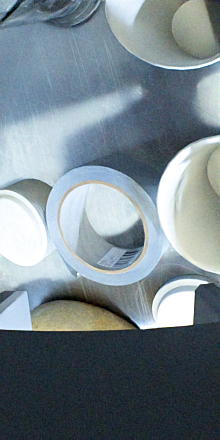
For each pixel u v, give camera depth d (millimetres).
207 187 253
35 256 326
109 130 289
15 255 338
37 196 320
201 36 215
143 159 286
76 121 300
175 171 189
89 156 309
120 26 163
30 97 312
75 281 379
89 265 299
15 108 326
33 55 292
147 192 248
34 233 312
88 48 266
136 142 282
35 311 384
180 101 251
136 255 300
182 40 223
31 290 423
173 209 203
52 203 291
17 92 317
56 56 282
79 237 317
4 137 347
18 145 342
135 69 256
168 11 207
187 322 309
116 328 343
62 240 303
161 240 256
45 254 329
